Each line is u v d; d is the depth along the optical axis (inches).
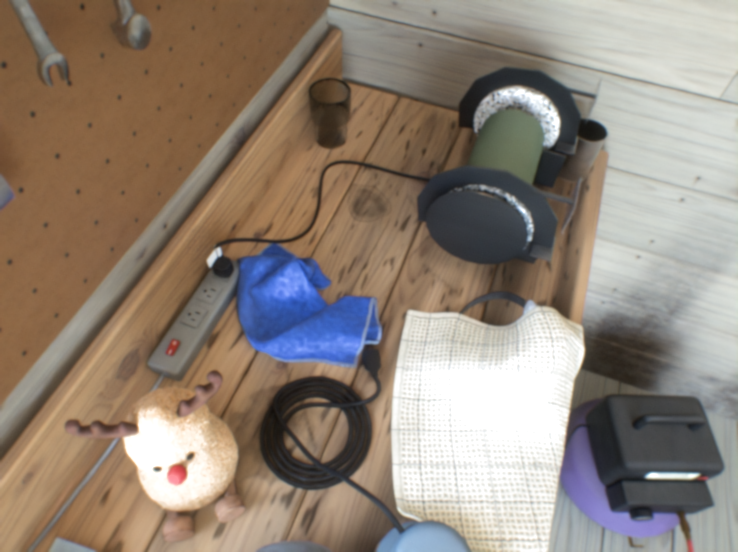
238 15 29.89
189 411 22.29
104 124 22.79
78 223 23.15
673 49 36.65
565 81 41.14
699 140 40.97
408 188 40.20
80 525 26.10
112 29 21.00
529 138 33.71
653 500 50.56
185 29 25.91
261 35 32.98
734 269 49.31
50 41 17.67
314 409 29.97
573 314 34.31
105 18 21.07
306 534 26.27
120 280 28.67
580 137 40.92
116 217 25.40
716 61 36.28
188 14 25.77
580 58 39.38
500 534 26.54
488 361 29.50
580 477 56.02
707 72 37.02
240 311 32.07
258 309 32.94
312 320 31.41
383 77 46.73
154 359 29.95
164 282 29.90
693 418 50.03
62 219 22.21
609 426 52.54
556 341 29.58
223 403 29.97
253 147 35.28
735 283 50.53
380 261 36.14
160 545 25.75
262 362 31.50
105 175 23.81
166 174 28.12
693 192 44.77
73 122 21.17
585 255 37.16
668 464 49.91
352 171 40.99
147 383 30.45
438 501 27.31
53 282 22.84
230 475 26.19
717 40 35.28
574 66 40.19
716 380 62.76
